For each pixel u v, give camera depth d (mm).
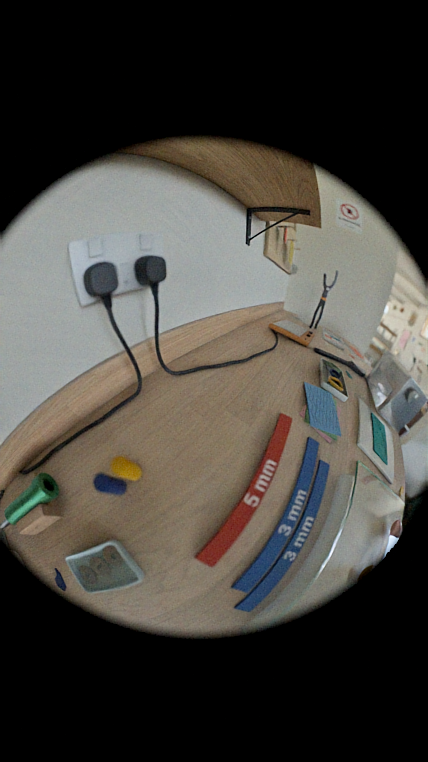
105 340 152
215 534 74
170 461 130
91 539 52
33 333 68
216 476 119
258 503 92
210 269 210
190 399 191
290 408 176
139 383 180
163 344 219
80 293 82
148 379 220
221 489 109
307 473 105
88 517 70
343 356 326
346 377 235
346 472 91
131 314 162
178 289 193
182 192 64
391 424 104
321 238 268
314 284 514
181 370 236
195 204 91
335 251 264
